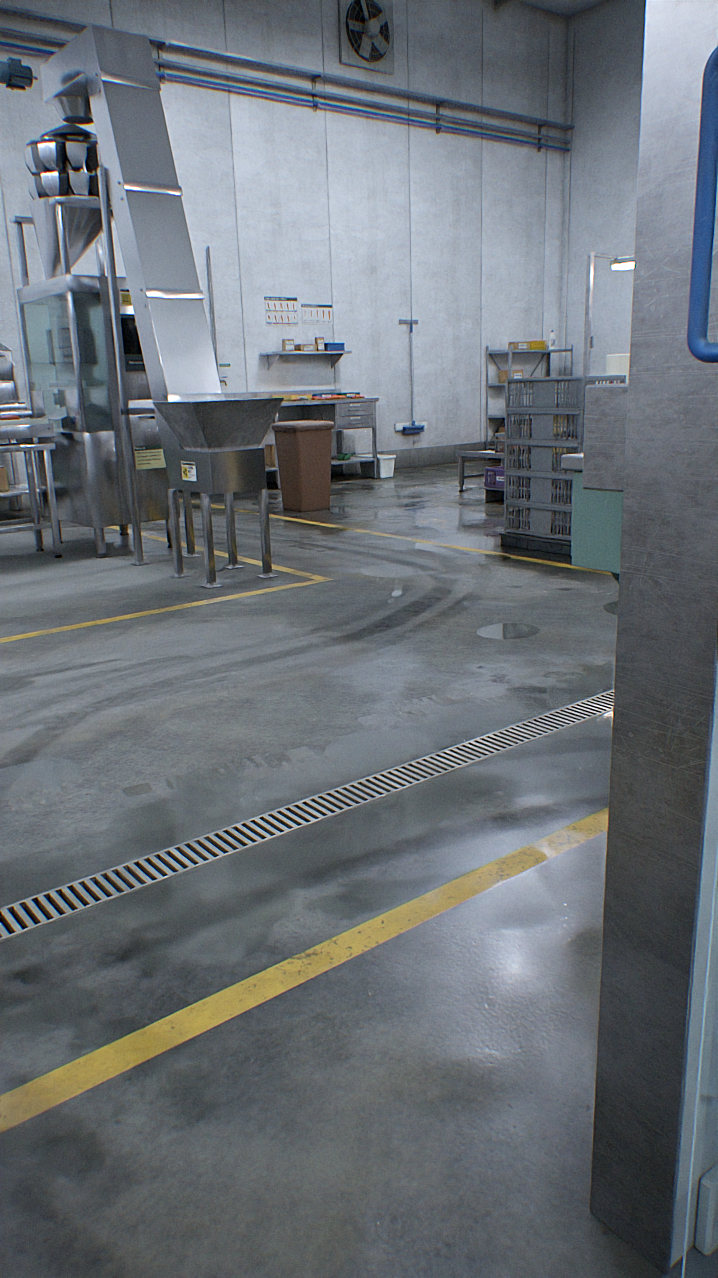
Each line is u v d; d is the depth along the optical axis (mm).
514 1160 1264
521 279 11866
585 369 7270
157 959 1736
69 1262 1137
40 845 2188
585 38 11362
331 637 3895
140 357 5737
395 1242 1150
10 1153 1303
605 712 2930
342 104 9762
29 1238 1171
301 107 9474
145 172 5004
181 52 8605
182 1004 1607
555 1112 1344
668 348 864
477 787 2421
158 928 1835
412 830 2201
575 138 11741
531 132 11483
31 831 2259
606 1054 1105
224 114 8980
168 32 8496
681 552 894
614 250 11601
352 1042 1501
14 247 8037
